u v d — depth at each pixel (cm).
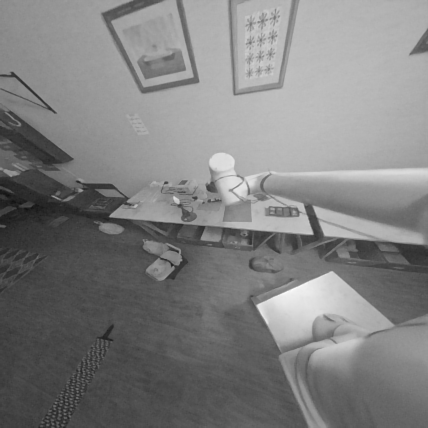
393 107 64.2
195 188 127.3
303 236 150.6
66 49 66.2
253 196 110.6
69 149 128.6
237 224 89.4
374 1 43.3
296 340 49.8
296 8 45.6
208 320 104.5
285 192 32.6
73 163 147.0
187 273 135.0
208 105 76.7
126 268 147.7
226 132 88.4
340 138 79.9
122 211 117.7
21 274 158.3
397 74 55.4
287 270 125.3
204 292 119.9
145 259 153.5
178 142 101.3
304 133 80.9
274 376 80.5
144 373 87.8
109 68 69.8
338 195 20.0
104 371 90.7
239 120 80.8
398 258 113.0
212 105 76.4
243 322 101.0
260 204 101.9
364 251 119.7
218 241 145.1
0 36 66.2
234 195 47.0
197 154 107.9
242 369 84.0
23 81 82.3
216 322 103.0
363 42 50.2
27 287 145.2
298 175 30.1
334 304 56.3
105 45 62.6
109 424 75.1
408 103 62.2
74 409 80.0
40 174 173.9
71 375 90.8
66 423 76.6
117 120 94.2
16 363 99.4
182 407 76.3
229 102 73.7
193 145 101.3
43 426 76.9
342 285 61.1
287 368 32.5
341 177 20.8
